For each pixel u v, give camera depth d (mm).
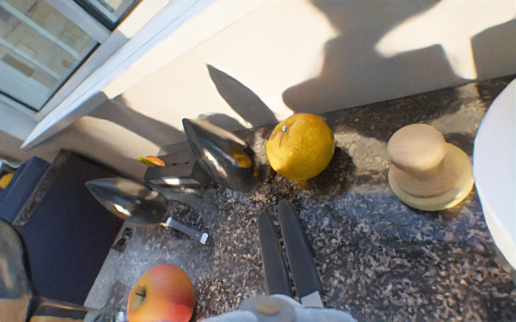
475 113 210
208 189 395
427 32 202
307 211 266
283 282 237
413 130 177
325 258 232
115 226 940
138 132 571
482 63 210
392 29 208
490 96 209
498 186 136
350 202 242
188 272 336
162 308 255
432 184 185
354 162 259
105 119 561
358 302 199
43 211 798
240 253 296
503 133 145
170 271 279
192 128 267
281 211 276
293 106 331
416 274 185
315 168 251
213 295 292
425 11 189
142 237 451
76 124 648
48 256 802
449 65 220
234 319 90
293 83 294
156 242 416
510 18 177
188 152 417
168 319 256
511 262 152
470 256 171
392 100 265
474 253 171
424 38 206
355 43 228
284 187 301
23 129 1001
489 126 151
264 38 252
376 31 213
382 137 252
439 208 190
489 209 134
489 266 163
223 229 332
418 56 221
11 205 767
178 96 391
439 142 165
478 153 148
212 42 276
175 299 262
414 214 204
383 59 234
